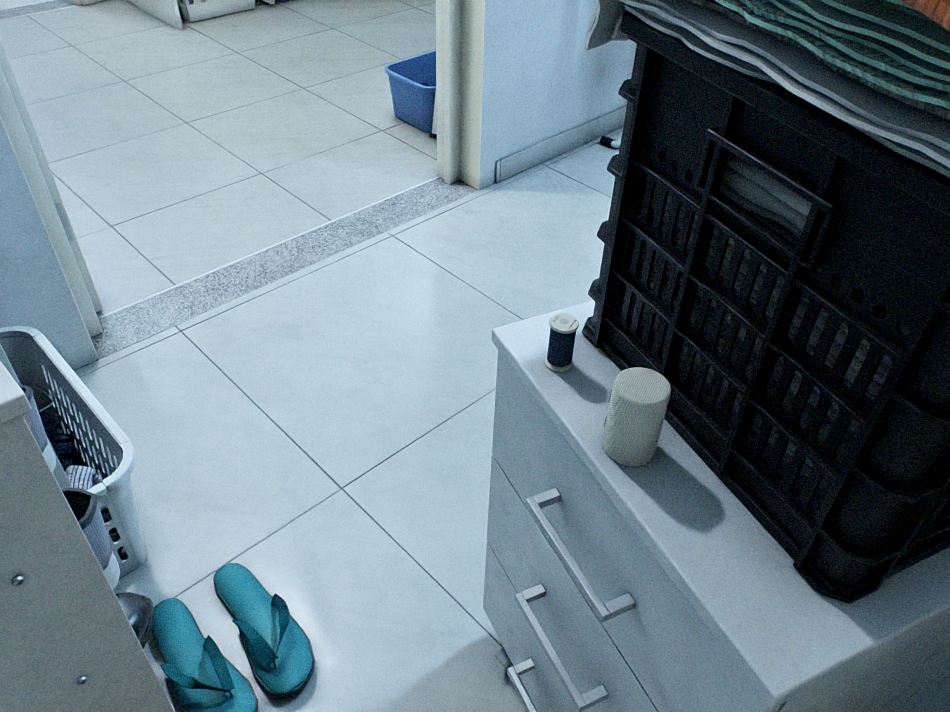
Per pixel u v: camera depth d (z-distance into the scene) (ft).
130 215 6.753
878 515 1.651
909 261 1.409
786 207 1.766
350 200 7.057
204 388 5.133
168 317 5.689
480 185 7.253
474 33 6.400
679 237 2.000
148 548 4.181
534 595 2.813
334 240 6.540
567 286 6.124
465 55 6.594
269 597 3.908
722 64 1.664
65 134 7.898
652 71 1.915
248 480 4.553
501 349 2.542
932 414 1.432
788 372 1.768
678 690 2.089
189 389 5.122
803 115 1.493
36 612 1.912
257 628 3.784
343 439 4.816
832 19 1.325
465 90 6.789
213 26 10.468
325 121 8.316
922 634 1.947
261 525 4.313
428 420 4.961
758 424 2.026
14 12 10.626
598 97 7.872
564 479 2.405
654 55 1.888
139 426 4.857
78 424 4.224
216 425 4.881
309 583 4.040
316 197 7.081
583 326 2.593
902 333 1.472
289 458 4.690
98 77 9.032
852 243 1.512
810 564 1.858
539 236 6.677
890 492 1.571
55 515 1.806
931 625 1.928
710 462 2.115
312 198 7.065
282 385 5.172
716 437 2.086
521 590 3.091
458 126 7.032
